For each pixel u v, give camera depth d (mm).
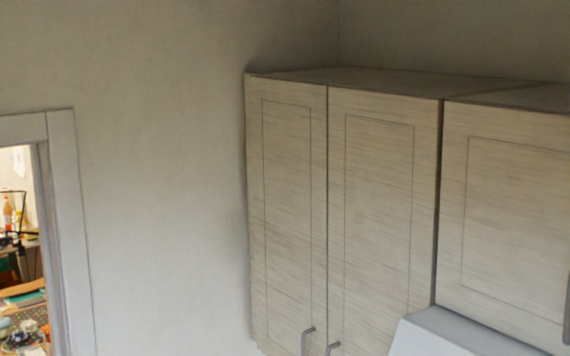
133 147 1451
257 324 1658
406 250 1181
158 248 1537
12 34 1260
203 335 1662
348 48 1707
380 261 1242
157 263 1544
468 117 1022
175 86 1482
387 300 1244
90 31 1346
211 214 1605
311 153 1363
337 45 1733
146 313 1552
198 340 1656
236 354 1737
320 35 1693
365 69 1576
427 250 1139
